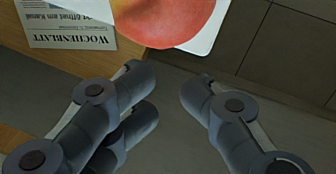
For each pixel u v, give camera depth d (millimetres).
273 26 1027
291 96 1149
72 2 293
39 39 677
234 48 1098
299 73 1100
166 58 1128
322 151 977
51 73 928
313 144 992
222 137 119
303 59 1069
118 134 132
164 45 222
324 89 1115
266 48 1074
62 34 658
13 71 893
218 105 125
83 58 690
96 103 113
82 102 113
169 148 823
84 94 117
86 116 108
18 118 771
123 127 136
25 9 643
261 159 104
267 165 101
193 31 219
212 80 140
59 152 96
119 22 216
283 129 1011
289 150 941
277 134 984
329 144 1013
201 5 205
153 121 145
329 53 1039
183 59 1153
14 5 651
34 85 872
